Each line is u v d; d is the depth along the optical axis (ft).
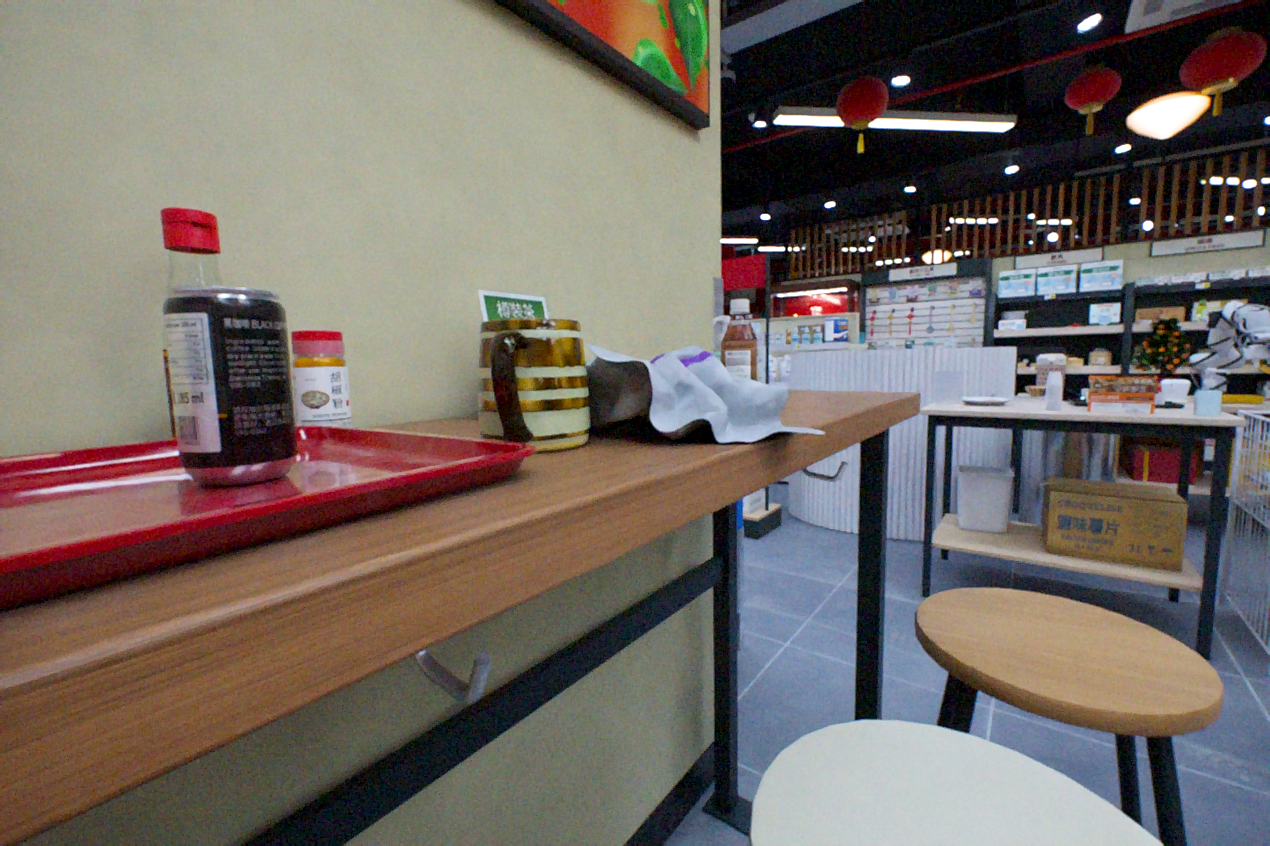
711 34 3.742
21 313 1.286
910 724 1.749
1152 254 15.041
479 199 2.295
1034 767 1.556
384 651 0.603
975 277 17.576
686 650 3.851
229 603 0.495
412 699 2.151
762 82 14.275
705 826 3.843
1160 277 14.403
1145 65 13.829
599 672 3.081
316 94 1.774
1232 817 3.826
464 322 2.263
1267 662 5.703
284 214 1.716
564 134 2.672
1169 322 10.935
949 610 2.523
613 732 3.211
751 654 6.068
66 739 0.406
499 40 2.339
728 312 41.125
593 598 3.009
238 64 1.603
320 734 1.876
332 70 1.810
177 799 1.566
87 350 1.377
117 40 1.395
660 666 3.588
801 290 19.665
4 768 0.382
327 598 0.552
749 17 8.979
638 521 0.976
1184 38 12.667
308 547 0.644
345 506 0.722
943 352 9.223
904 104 15.694
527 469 1.091
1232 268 14.191
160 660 0.448
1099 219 15.715
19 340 1.286
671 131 3.409
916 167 15.618
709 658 4.133
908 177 15.397
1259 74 11.566
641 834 3.475
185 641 0.460
